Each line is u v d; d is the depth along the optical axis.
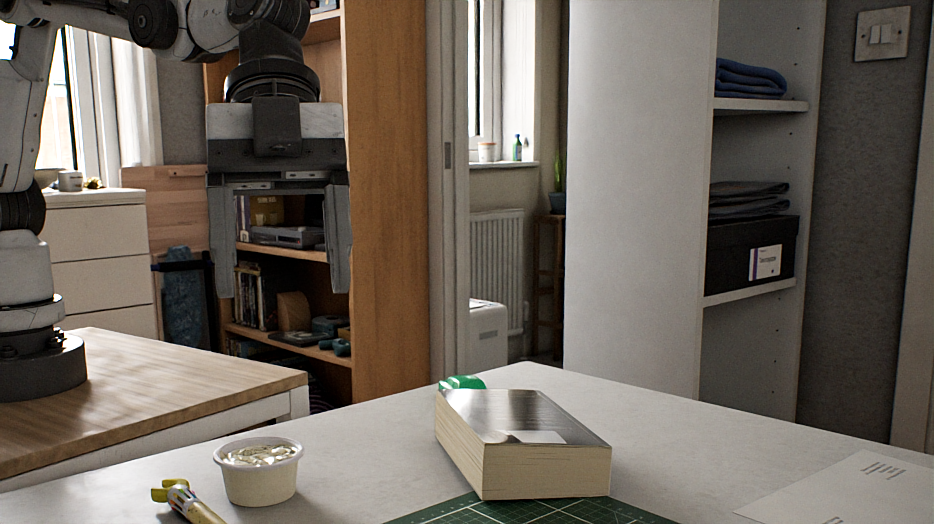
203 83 2.932
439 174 2.420
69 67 2.900
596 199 1.530
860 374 1.606
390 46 2.295
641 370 1.507
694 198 1.380
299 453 0.691
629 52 1.435
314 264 2.956
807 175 1.593
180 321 2.885
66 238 2.245
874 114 1.523
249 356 2.907
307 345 2.592
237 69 0.592
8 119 0.880
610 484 0.710
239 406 0.956
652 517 0.638
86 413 0.882
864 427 1.614
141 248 2.381
